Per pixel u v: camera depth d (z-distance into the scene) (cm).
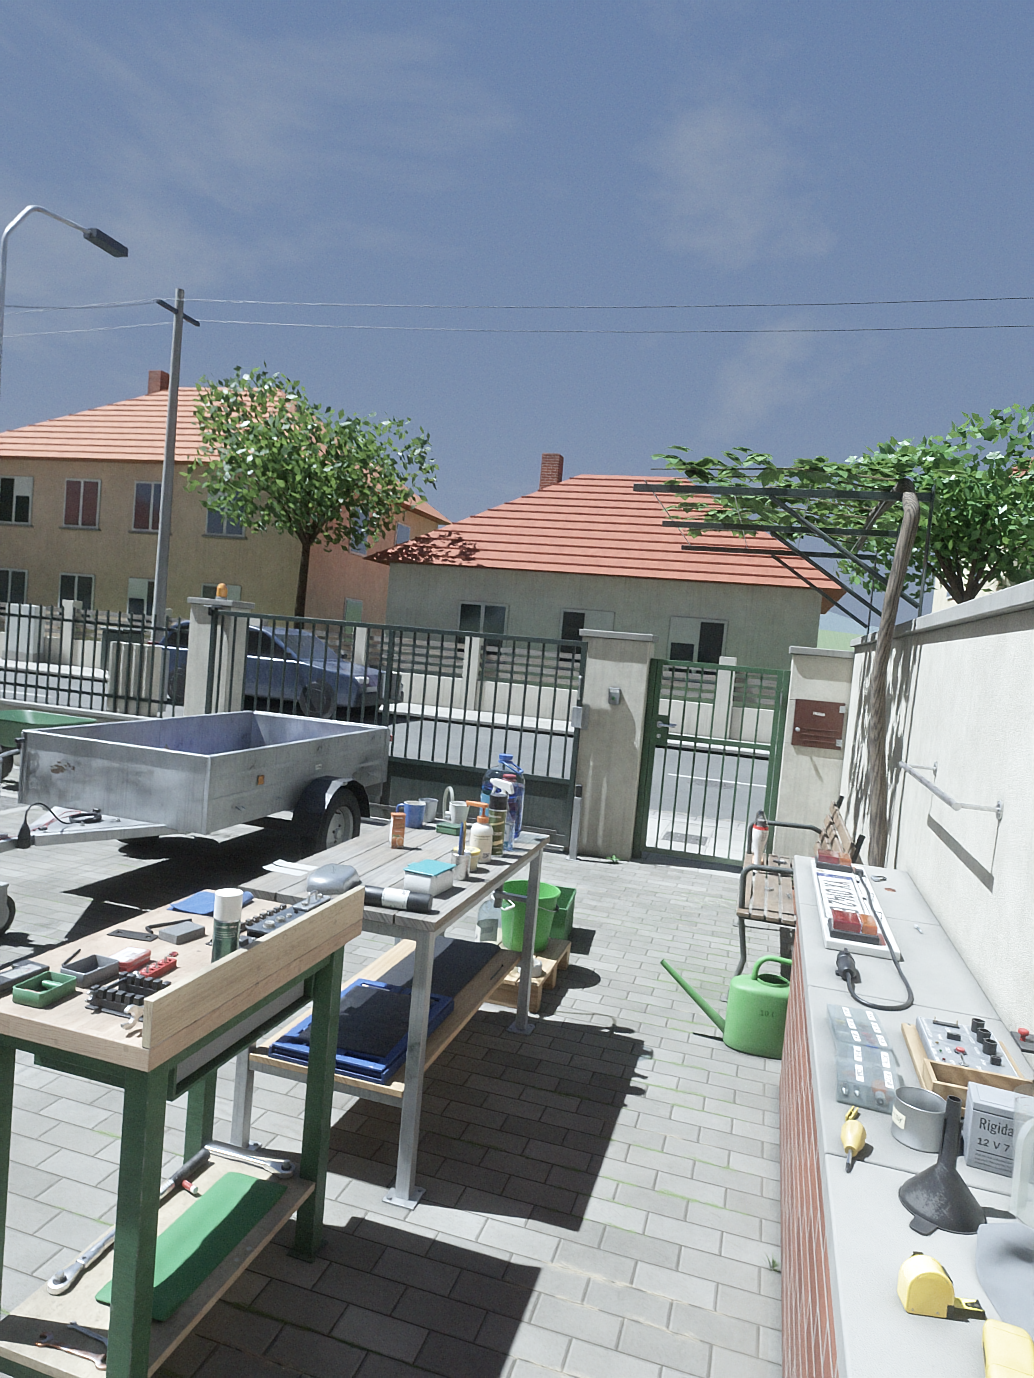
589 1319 196.5
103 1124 254.3
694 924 494.7
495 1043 327.1
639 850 641.8
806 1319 150.1
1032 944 161.2
